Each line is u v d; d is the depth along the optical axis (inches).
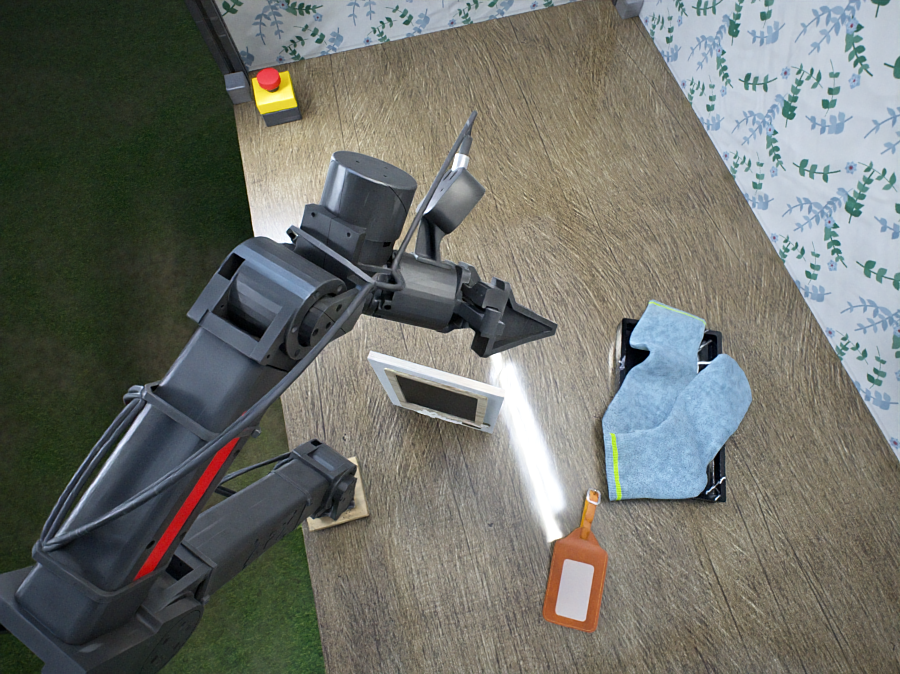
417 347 31.25
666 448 26.97
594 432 29.28
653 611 25.99
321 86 38.92
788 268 32.77
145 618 12.81
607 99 38.15
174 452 11.55
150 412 11.82
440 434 29.34
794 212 31.12
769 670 25.02
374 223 13.53
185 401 11.78
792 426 29.28
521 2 40.66
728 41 32.69
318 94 38.63
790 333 31.31
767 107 31.03
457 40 40.49
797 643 25.42
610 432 27.55
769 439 29.03
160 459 11.55
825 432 29.14
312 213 13.48
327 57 39.99
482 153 36.48
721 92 34.48
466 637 25.67
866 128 25.38
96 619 11.16
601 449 28.93
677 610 26.00
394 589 26.49
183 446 11.56
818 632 25.58
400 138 37.04
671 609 26.02
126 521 11.33
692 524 27.46
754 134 32.61
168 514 11.56
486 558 26.97
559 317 31.86
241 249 12.33
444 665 25.25
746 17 30.79
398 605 26.22
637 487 26.64
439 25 40.51
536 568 26.77
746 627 25.69
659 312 30.45
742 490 28.05
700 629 25.69
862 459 28.58
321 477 22.16
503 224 34.34
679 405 28.37
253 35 37.10
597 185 35.39
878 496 27.86
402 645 25.58
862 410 29.56
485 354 15.22
